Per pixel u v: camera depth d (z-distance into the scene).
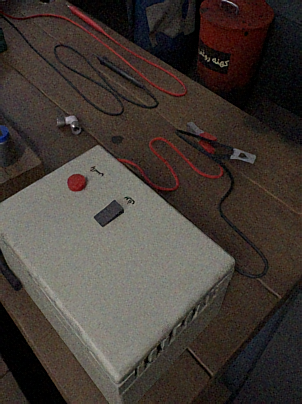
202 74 1.876
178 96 0.571
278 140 0.511
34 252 0.285
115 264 0.280
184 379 0.317
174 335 0.271
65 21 0.712
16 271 0.336
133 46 0.661
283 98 2.011
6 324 1.027
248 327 0.346
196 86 0.588
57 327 0.312
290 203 0.441
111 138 0.507
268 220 0.424
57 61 0.624
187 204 0.437
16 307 0.354
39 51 0.643
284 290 0.370
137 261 0.282
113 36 0.681
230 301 0.362
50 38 0.671
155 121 0.532
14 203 0.315
